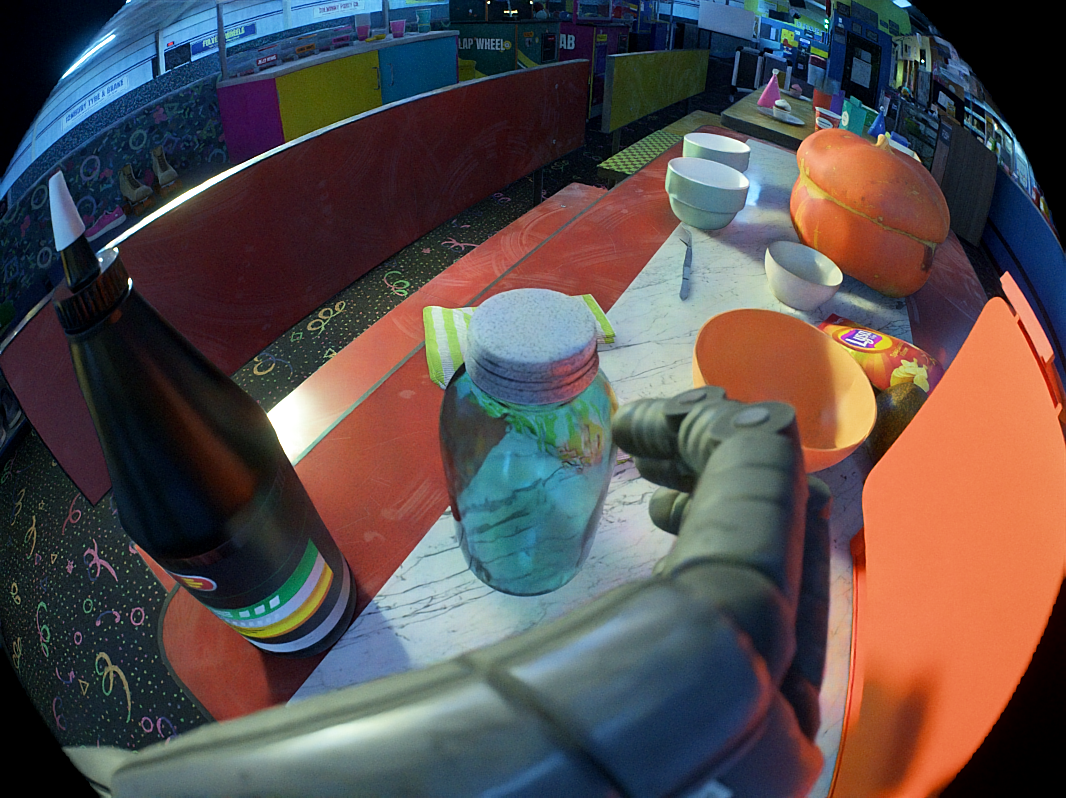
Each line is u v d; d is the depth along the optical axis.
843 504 0.343
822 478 0.361
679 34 7.181
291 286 0.710
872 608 0.214
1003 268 2.371
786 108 1.308
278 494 0.193
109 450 0.132
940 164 2.688
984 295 0.636
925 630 0.158
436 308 0.479
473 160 0.968
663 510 0.129
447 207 0.967
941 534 0.173
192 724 0.771
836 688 0.244
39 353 0.363
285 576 0.207
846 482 0.357
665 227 0.649
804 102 1.845
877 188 0.427
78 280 0.107
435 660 0.272
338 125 0.645
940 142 2.640
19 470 1.178
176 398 0.143
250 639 0.236
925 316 0.547
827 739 0.221
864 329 0.464
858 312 0.531
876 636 0.198
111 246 0.419
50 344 0.376
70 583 0.939
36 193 1.126
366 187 0.754
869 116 1.742
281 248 0.661
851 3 5.935
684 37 7.226
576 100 1.218
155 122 1.599
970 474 0.161
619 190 0.735
